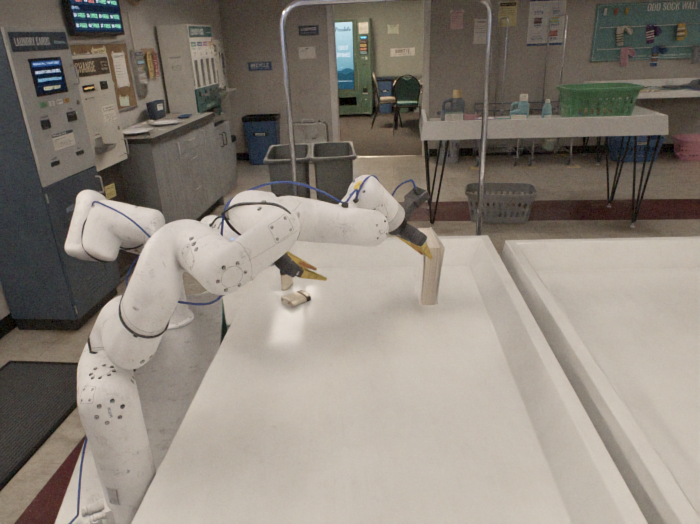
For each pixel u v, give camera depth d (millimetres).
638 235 4286
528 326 1231
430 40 6770
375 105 11734
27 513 1969
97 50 4131
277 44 6971
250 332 1420
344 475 945
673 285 1571
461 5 6586
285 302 1560
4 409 2534
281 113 7302
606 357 1246
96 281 3354
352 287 1648
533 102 6852
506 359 1251
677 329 1346
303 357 1299
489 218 4679
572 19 6523
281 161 3250
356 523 851
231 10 6870
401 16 11012
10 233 3004
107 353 905
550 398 1024
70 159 3096
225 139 5899
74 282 3135
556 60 6713
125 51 4545
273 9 6816
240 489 925
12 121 2754
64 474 2142
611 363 1223
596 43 6579
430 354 1288
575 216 4775
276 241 913
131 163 4032
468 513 860
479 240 1763
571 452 903
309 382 1204
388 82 11189
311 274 1310
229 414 1112
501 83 6879
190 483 943
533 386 1096
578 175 6073
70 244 1330
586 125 4114
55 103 2963
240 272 889
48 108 2905
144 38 4912
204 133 4902
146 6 4949
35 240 3005
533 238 4320
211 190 5195
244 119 7032
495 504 874
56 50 2971
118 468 954
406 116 10917
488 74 1891
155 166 4035
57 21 3688
